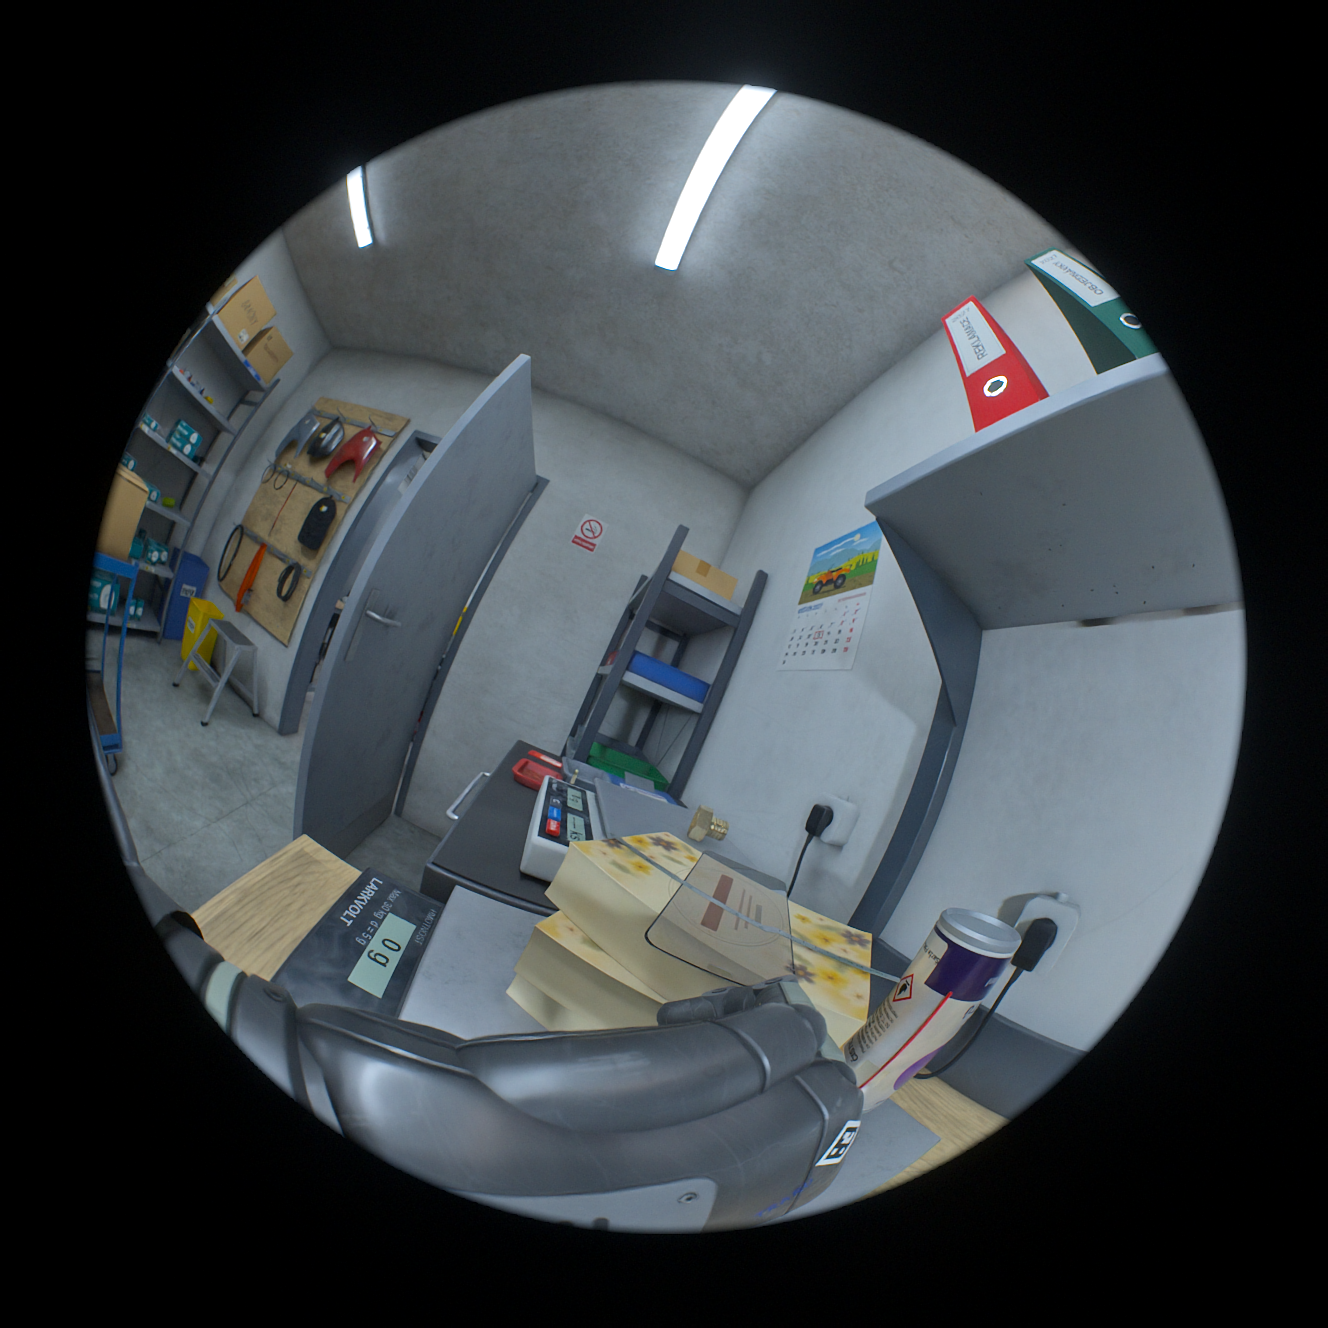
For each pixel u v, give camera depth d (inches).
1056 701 9.70
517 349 55.56
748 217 19.01
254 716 44.11
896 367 32.88
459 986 4.82
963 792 13.17
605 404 69.23
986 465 7.01
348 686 30.23
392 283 30.12
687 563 51.84
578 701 69.56
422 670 53.26
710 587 52.48
